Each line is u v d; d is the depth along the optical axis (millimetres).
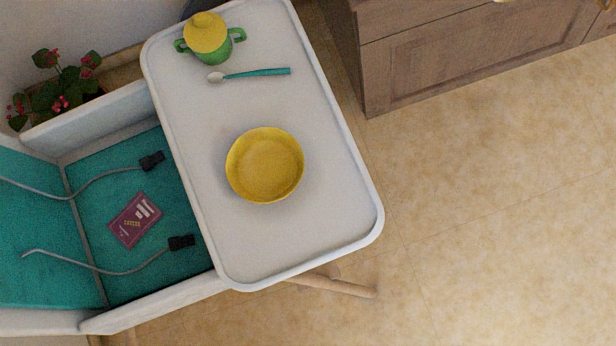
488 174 1935
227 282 1180
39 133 1330
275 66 1266
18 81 2001
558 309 1837
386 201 1948
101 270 1373
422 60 1584
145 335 1936
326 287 1641
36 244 1212
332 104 1226
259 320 1914
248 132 1189
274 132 1193
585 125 1934
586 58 1975
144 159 1420
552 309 1839
